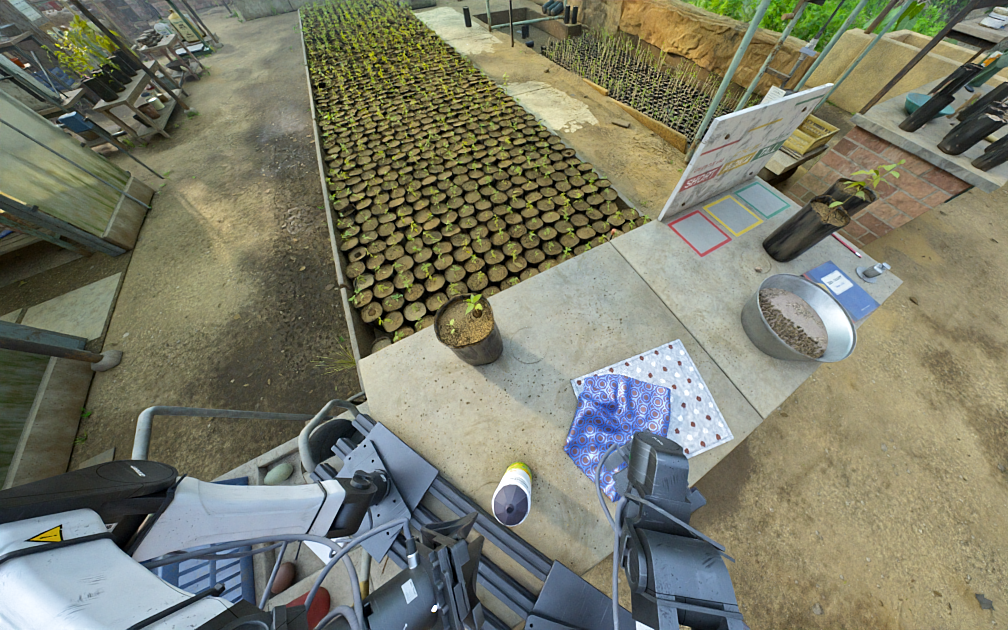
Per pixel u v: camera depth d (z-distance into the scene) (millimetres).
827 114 2959
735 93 3057
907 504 1084
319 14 4398
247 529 269
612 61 3437
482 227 1650
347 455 513
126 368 1363
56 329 1465
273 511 291
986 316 1581
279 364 1397
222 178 2251
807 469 1168
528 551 455
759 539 1041
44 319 1499
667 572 180
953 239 1939
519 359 666
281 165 2323
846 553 1007
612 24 4021
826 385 1361
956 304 1629
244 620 146
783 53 2481
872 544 1016
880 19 2647
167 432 1204
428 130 2219
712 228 900
